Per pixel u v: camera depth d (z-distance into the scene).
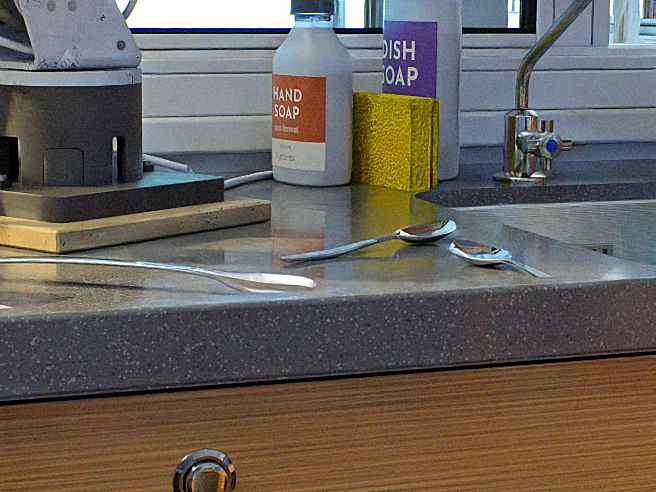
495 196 1.242
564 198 1.263
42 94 0.975
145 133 1.293
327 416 0.728
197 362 0.690
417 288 0.728
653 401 0.785
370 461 0.738
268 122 1.326
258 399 0.715
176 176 1.043
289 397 0.720
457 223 1.045
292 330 0.703
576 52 1.432
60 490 0.691
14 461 0.682
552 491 0.773
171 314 0.683
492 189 1.241
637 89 1.448
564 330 0.748
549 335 0.746
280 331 0.701
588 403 0.773
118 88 0.992
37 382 0.667
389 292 0.719
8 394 0.664
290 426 0.722
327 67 1.221
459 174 1.330
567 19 1.218
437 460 0.750
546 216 1.249
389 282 0.830
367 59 1.357
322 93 1.222
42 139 0.979
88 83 0.978
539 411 0.764
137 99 1.011
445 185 1.253
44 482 0.688
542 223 1.249
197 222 0.993
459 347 0.731
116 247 0.937
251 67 1.323
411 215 1.082
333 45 1.230
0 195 0.963
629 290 0.757
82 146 0.982
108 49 0.997
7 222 0.937
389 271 0.863
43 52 0.971
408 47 1.269
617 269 0.874
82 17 0.984
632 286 0.757
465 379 0.749
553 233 1.253
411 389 0.740
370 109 1.248
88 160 0.985
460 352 0.732
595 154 1.454
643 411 0.784
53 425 0.685
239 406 0.713
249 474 0.719
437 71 1.266
